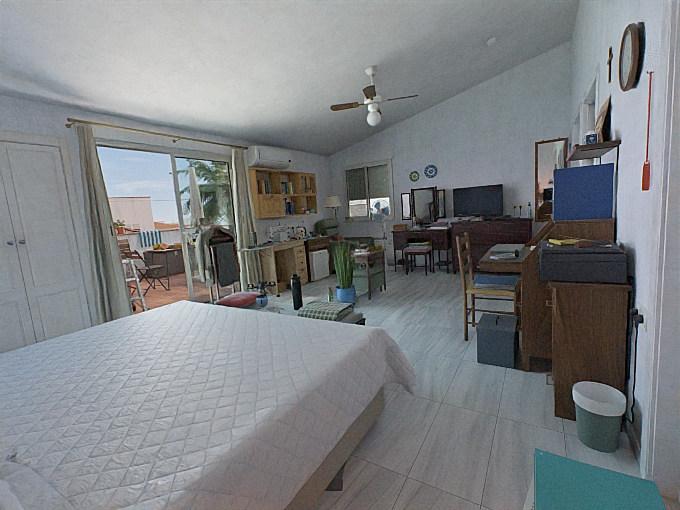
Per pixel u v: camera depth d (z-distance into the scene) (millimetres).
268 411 1066
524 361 2180
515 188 5054
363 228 6571
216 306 2422
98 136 3195
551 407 1799
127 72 2764
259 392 1198
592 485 760
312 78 3638
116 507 753
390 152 6009
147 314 2365
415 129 5726
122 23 2276
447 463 1468
